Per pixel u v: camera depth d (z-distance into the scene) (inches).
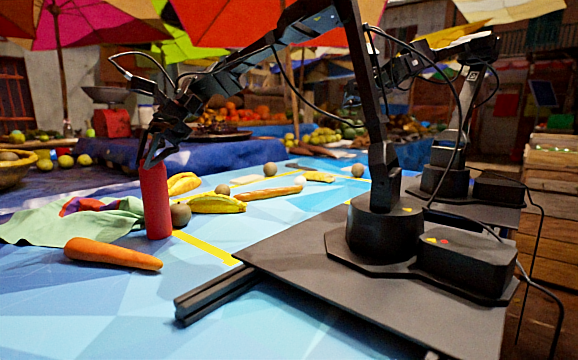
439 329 13.15
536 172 68.99
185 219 27.49
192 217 30.50
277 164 61.04
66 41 159.71
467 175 32.31
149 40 166.77
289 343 14.14
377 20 114.07
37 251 22.91
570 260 68.07
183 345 13.94
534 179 68.73
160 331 14.81
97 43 165.32
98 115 69.02
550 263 70.41
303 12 18.37
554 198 67.85
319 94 402.30
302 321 15.62
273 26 122.09
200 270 20.47
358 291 15.86
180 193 38.46
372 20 114.96
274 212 32.28
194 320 15.34
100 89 65.42
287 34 20.05
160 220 24.88
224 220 29.78
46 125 191.37
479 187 31.58
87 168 58.51
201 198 31.04
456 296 15.52
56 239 24.73
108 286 18.50
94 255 20.65
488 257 15.27
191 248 23.69
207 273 20.10
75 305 16.69
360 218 19.07
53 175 52.16
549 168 67.12
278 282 19.14
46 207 28.66
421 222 18.96
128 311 16.24
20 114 185.12
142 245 24.12
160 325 15.22
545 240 70.20
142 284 18.76
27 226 25.77
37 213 27.17
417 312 14.25
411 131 167.63
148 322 15.42
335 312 16.35
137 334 14.59
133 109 232.03
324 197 38.09
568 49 189.28
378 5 107.55
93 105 210.35
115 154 58.38
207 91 25.38
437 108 305.41
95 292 17.89
